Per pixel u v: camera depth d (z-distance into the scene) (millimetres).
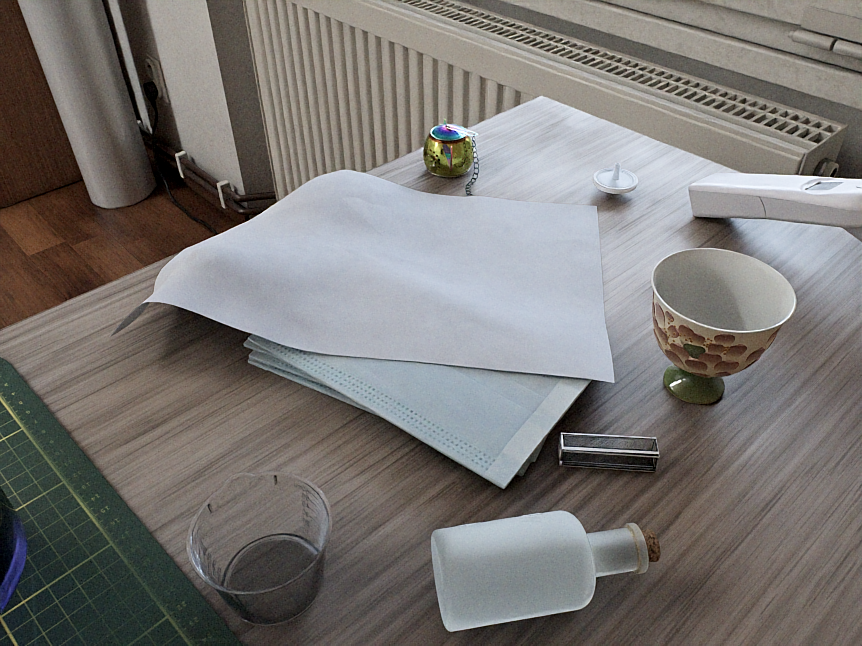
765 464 372
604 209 559
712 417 397
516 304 461
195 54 1724
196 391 416
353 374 401
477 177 589
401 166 613
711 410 401
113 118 1889
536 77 965
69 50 1745
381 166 613
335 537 342
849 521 346
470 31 1052
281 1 1327
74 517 349
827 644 301
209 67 1701
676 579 324
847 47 754
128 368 430
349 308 439
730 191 510
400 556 334
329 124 1402
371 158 1339
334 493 361
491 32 1040
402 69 1160
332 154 1442
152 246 1881
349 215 520
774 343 441
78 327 459
